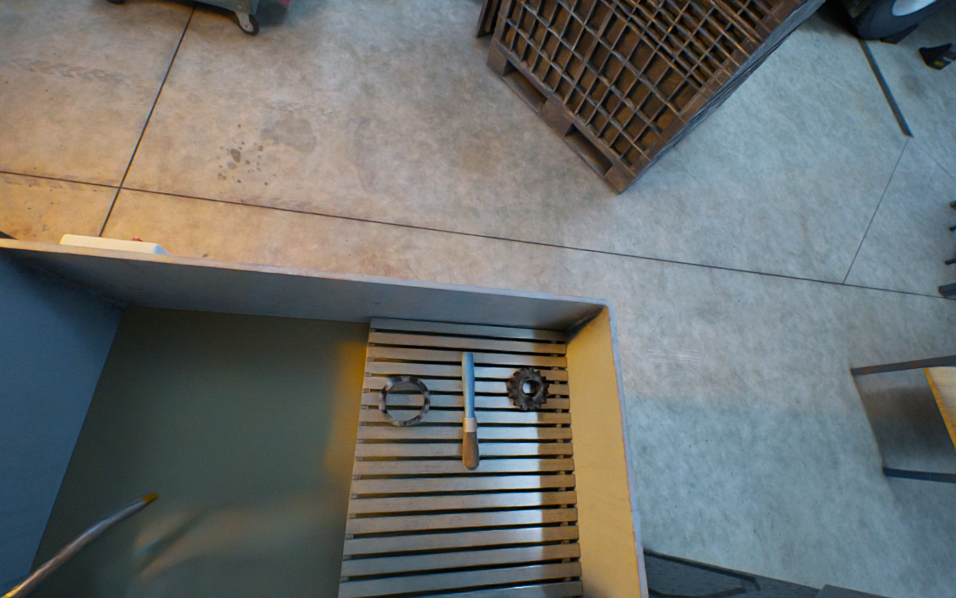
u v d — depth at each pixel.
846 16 3.583
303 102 1.707
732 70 1.321
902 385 2.089
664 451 1.586
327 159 1.641
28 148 1.347
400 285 0.551
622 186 1.960
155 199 1.400
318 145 1.653
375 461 0.619
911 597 1.655
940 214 2.806
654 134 1.707
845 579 1.603
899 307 2.313
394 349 0.688
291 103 1.689
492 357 0.731
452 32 2.113
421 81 1.932
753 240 2.175
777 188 2.400
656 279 1.891
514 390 0.702
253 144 1.575
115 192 1.372
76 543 0.392
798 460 1.745
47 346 0.515
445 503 0.625
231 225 1.440
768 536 1.578
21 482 0.494
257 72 1.698
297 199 1.544
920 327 2.300
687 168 2.240
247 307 0.657
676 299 1.881
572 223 1.873
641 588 0.494
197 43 1.669
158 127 1.495
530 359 0.750
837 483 1.757
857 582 1.612
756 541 1.557
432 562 0.592
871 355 2.106
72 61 1.496
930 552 1.761
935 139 3.197
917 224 2.680
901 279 2.414
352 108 1.765
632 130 1.770
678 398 1.691
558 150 2.017
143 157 1.441
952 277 2.569
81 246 0.461
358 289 0.568
